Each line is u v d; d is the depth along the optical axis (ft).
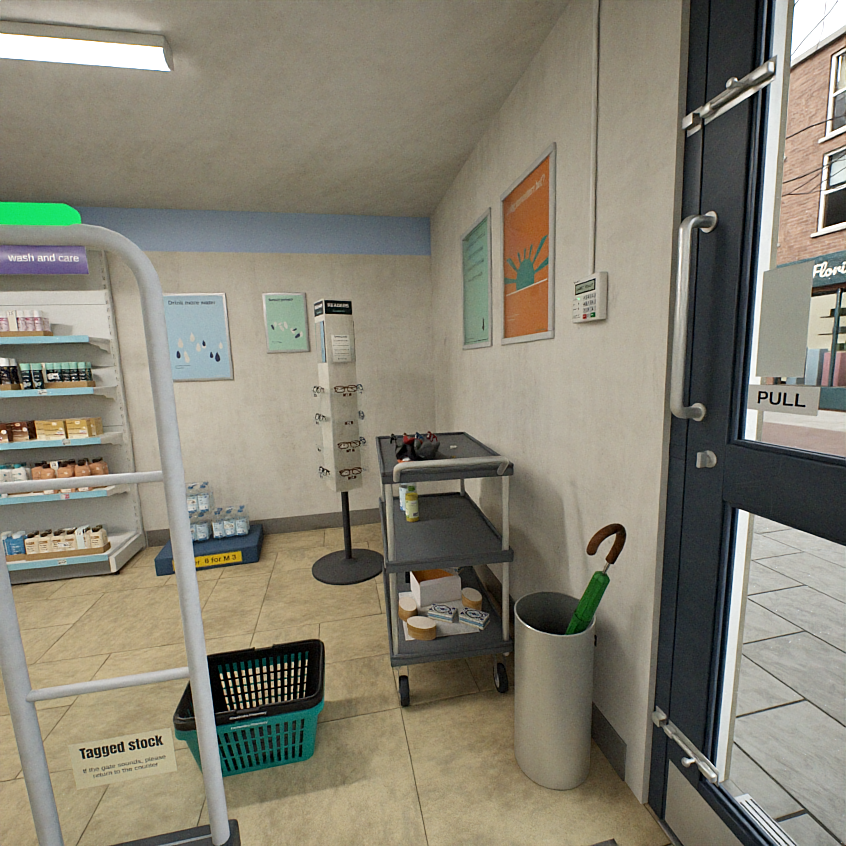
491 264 6.625
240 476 10.271
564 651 3.812
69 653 6.266
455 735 4.688
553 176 4.640
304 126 6.224
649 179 3.320
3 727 4.951
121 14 4.127
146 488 9.871
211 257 9.484
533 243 5.230
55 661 6.095
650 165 3.300
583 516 4.549
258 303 9.817
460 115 6.082
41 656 6.215
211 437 10.011
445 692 5.313
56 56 4.335
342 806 3.959
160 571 8.572
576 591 4.781
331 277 10.067
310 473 10.608
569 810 3.853
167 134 6.287
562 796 3.981
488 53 4.860
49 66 4.782
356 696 5.295
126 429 9.447
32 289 8.729
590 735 4.160
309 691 5.066
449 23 4.405
